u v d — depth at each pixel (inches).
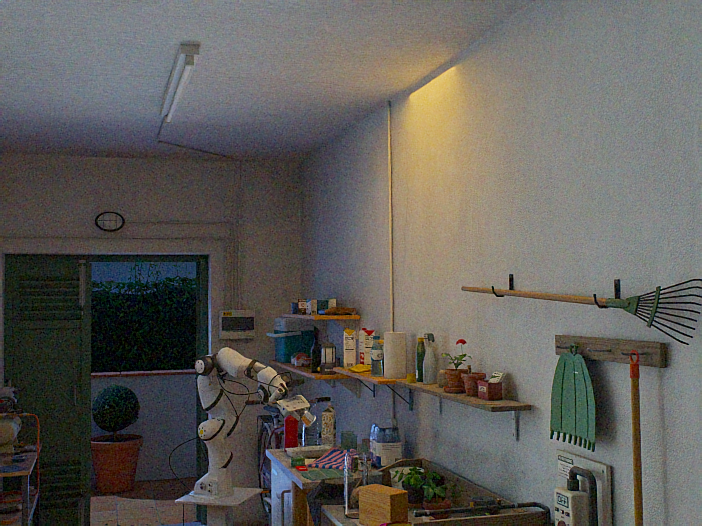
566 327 114.22
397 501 129.19
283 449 192.00
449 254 152.61
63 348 255.05
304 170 261.70
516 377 127.97
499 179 133.40
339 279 223.04
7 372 248.65
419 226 167.09
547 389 119.13
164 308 362.74
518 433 127.34
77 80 164.61
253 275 263.00
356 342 208.23
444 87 155.00
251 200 263.83
